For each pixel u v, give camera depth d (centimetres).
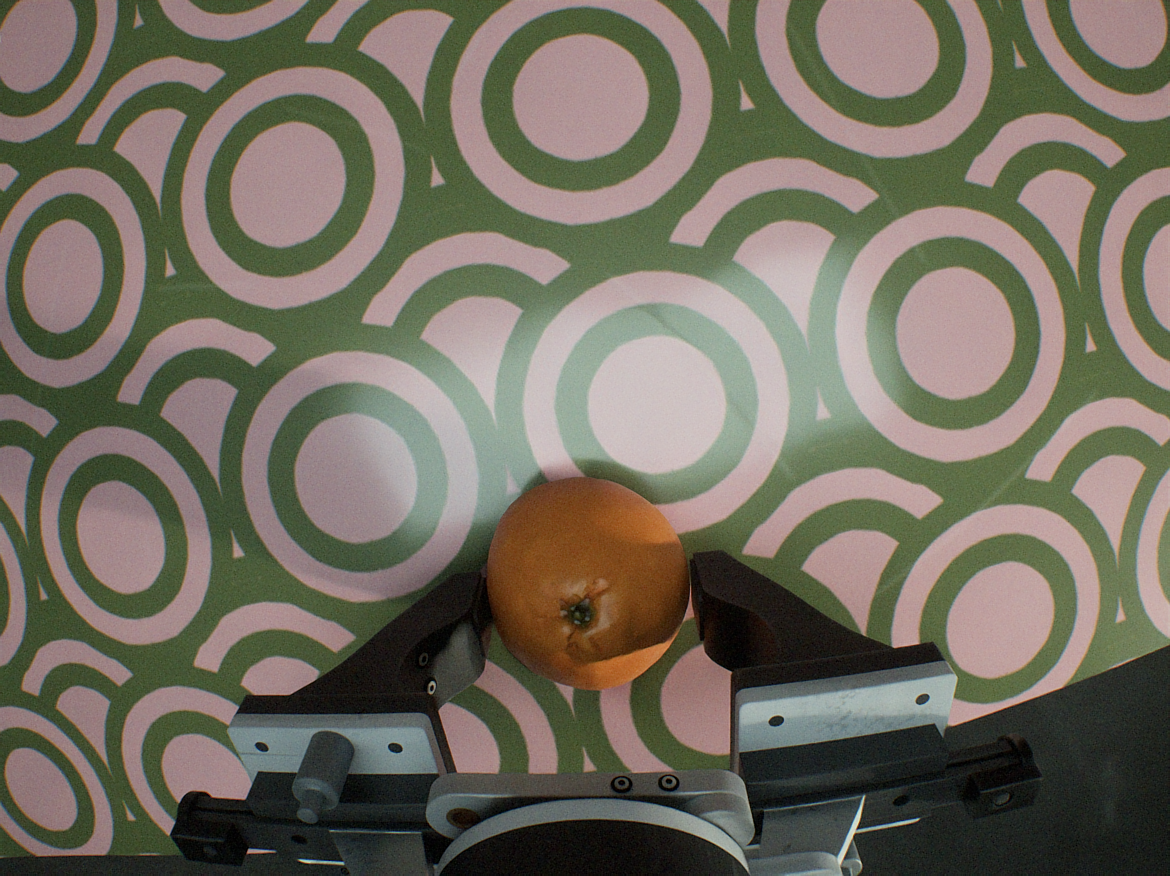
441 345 21.9
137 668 23.4
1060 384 21.4
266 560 22.8
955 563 22.1
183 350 22.2
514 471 22.2
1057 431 21.6
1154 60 20.2
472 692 23.0
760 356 21.7
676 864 9.5
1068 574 22.0
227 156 21.5
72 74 21.3
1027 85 20.5
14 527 23.1
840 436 21.8
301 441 22.3
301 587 22.8
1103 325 21.2
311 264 21.8
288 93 21.2
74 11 21.0
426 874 11.6
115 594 23.1
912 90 20.7
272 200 21.6
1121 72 20.3
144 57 21.2
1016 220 21.0
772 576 22.3
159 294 22.0
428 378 22.0
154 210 21.7
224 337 22.1
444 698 17.9
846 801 12.2
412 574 22.6
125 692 23.5
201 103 21.3
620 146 21.2
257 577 22.8
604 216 21.4
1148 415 21.4
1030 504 21.9
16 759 24.2
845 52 20.6
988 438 21.7
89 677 23.5
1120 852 104.0
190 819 12.6
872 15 20.5
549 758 23.1
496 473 22.3
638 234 21.4
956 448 21.8
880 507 22.0
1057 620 22.2
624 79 21.0
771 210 21.2
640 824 10.0
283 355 22.1
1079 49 20.3
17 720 23.9
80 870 110.8
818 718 12.7
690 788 11.1
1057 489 21.8
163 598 23.1
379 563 22.6
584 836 9.7
